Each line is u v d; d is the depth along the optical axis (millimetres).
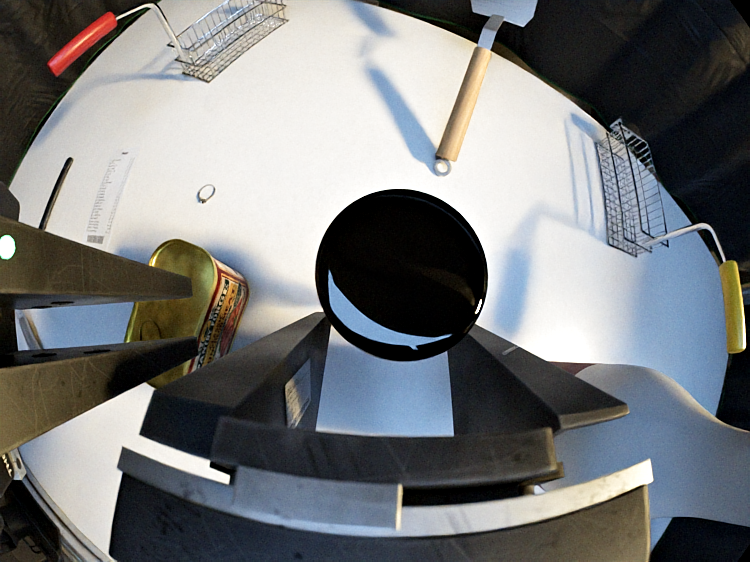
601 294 277
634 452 67
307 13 323
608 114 307
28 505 140
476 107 304
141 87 293
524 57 321
